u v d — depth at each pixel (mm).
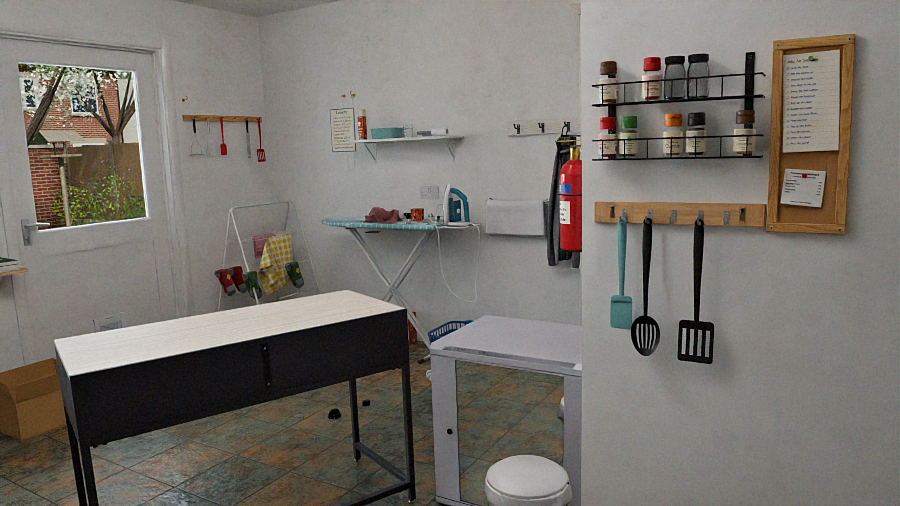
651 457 1595
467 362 2252
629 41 1466
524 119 3911
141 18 4051
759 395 1440
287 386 2079
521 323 2547
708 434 1513
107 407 1759
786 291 1379
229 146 4727
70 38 3669
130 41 3981
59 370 2019
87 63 3848
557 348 2213
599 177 1553
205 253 4594
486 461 2277
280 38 4805
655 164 1480
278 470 2730
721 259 1438
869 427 1334
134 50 4078
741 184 1392
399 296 4323
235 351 1963
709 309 1469
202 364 1906
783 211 1349
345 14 4467
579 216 1663
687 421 1535
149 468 2773
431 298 4470
